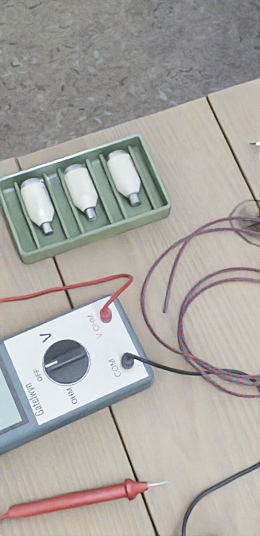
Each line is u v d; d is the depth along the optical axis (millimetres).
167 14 1861
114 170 717
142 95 1789
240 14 1862
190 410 667
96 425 663
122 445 659
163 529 636
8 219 701
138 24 1852
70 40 1837
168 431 662
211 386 674
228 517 639
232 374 670
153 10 1865
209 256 714
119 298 700
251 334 690
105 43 1834
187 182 738
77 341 655
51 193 720
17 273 707
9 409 636
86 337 657
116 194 720
